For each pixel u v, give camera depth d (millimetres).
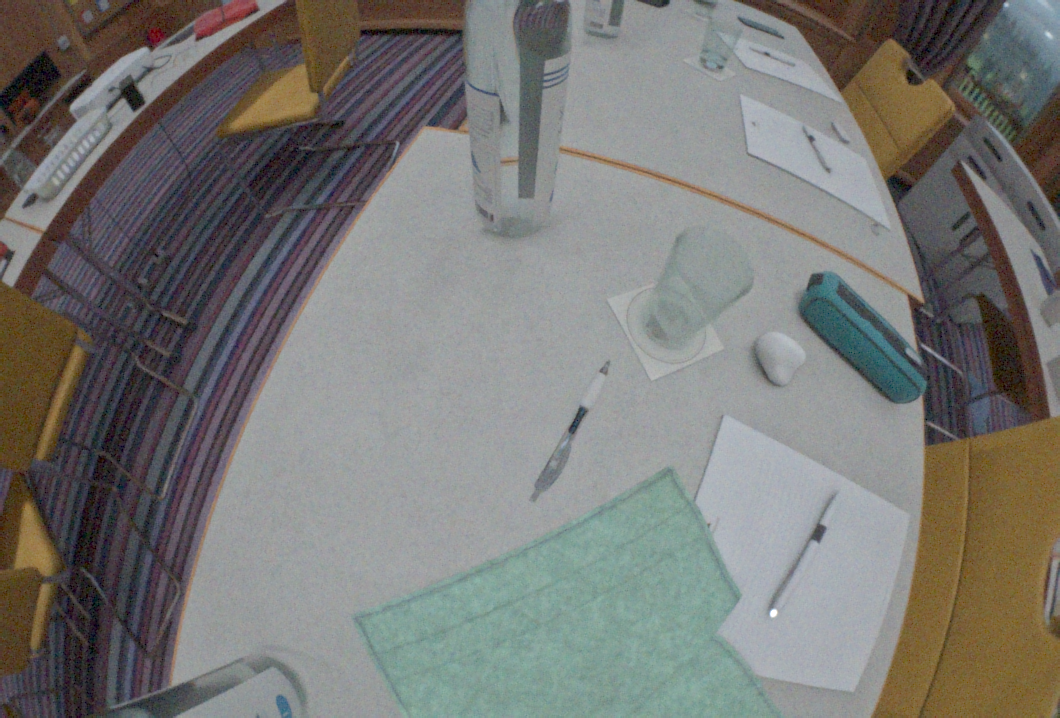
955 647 170
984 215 552
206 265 1297
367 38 2012
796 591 260
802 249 402
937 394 1086
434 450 318
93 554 856
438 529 295
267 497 300
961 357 1153
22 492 505
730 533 284
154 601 830
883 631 232
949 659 168
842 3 994
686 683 239
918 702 171
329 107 1662
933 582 255
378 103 1648
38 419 512
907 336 360
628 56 567
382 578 279
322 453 315
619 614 261
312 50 749
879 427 317
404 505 301
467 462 315
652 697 236
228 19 784
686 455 315
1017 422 1002
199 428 1057
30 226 491
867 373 326
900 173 1499
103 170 583
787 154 469
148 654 736
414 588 277
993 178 751
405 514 299
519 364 345
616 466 313
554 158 309
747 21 733
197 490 984
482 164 308
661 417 327
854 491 290
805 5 1148
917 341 1163
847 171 471
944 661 174
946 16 495
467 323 360
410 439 321
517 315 362
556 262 384
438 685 244
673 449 317
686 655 236
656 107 498
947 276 1218
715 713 219
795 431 320
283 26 1946
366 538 291
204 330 1188
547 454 317
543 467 313
